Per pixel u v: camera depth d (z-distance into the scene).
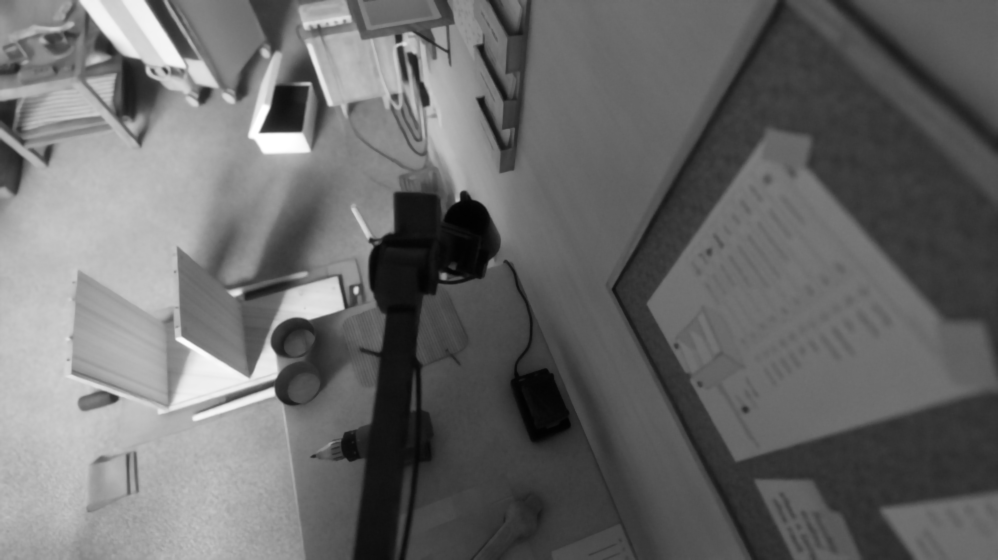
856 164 0.290
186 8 1.955
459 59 1.216
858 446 0.350
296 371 0.993
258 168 2.170
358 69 2.086
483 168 1.310
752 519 0.513
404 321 0.500
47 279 1.857
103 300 1.452
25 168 2.107
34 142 2.015
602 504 0.911
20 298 1.814
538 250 1.027
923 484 0.309
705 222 0.443
